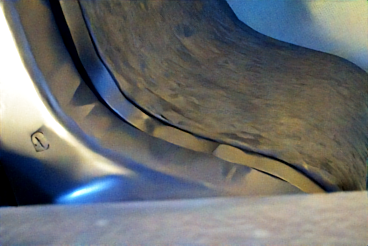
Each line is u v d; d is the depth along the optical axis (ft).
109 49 0.420
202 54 0.514
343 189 0.411
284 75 0.524
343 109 0.498
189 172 0.366
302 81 0.519
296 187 0.379
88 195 0.366
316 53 0.596
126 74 0.425
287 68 0.540
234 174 0.373
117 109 0.400
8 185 0.423
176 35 0.503
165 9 0.504
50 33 0.383
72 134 0.367
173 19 0.510
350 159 0.444
